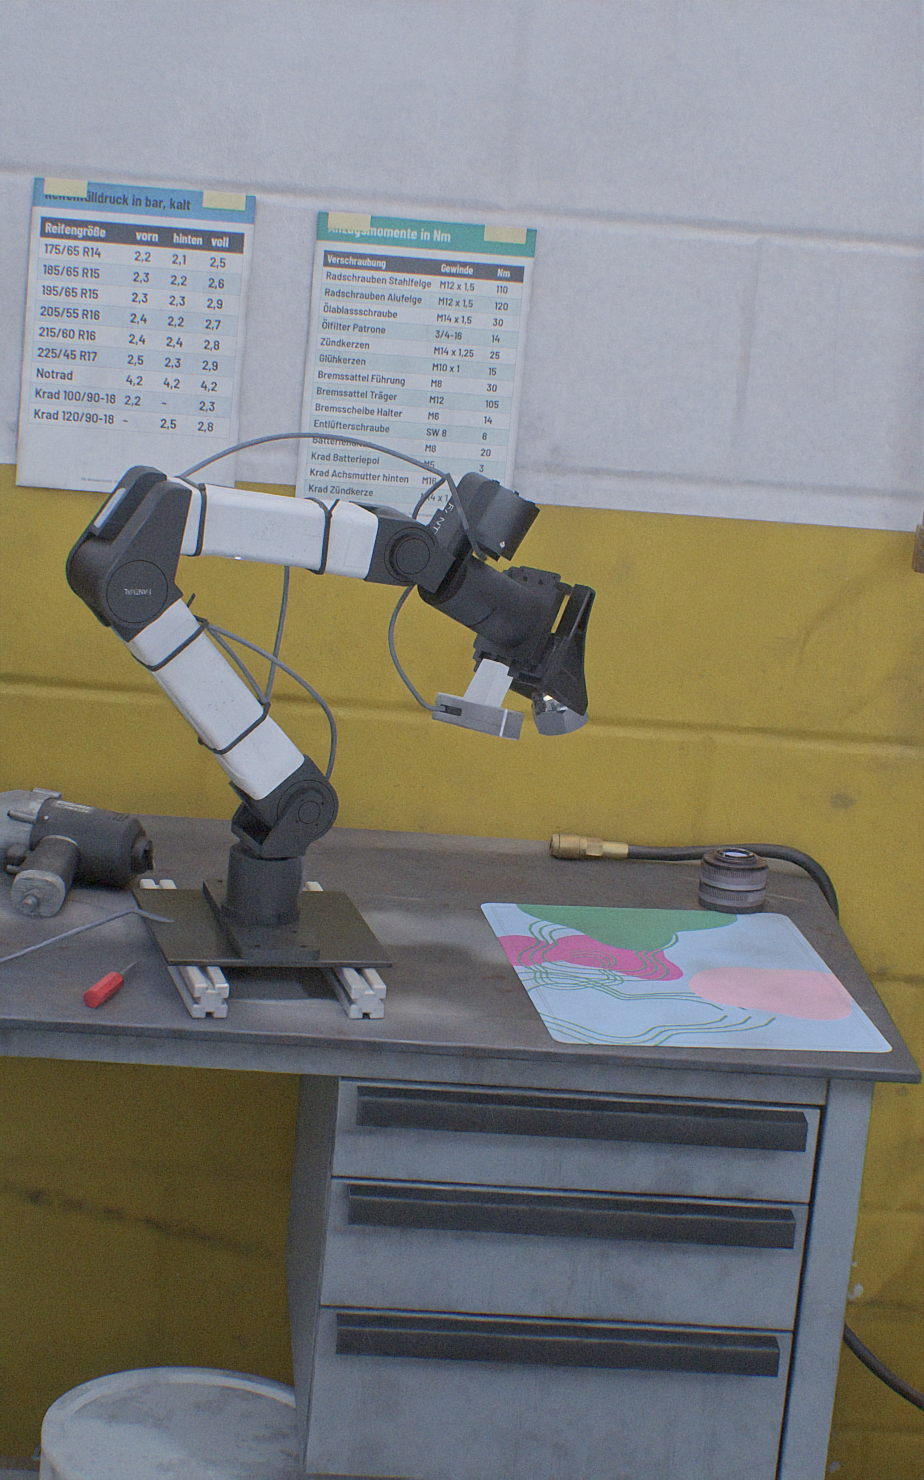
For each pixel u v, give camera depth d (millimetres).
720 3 3554
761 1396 3294
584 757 3741
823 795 3771
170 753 3706
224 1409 3498
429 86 3553
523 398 3640
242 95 3542
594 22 3549
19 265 3568
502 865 3651
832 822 3779
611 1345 3240
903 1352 3940
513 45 3549
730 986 3351
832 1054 3202
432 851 3675
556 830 3759
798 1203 3255
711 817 3768
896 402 3670
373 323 3605
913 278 3638
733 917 3552
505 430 3642
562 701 3342
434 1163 3212
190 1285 3858
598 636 3709
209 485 3161
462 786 3739
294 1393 3527
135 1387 3526
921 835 3790
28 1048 3159
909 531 3705
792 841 3781
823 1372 3291
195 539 3125
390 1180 3220
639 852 3692
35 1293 3847
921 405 3672
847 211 3616
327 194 3573
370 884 3551
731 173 3597
